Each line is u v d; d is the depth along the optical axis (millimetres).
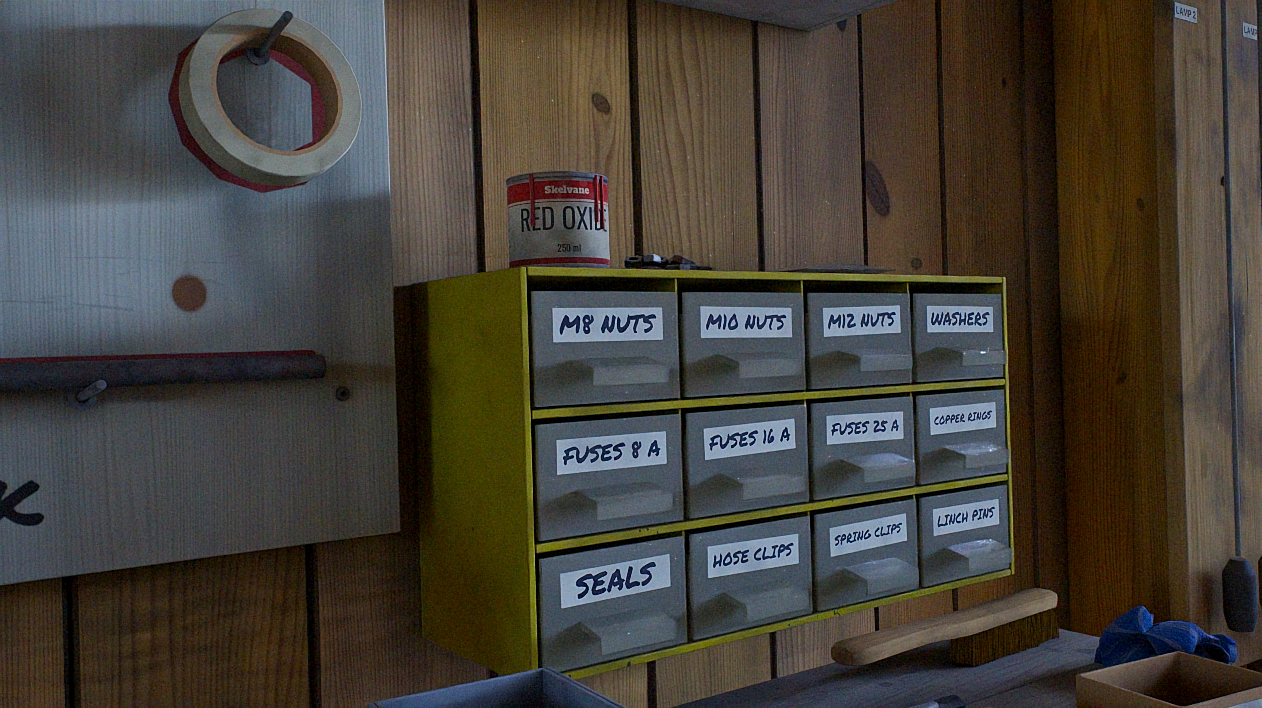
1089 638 905
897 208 1131
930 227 1161
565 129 893
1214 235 1183
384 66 757
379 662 792
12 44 626
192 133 661
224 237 693
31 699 663
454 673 827
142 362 640
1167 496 1155
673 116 957
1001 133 1235
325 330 730
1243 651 1204
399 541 802
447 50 831
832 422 831
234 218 696
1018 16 1262
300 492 718
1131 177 1209
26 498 627
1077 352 1267
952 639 849
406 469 806
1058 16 1277
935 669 831
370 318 748
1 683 654
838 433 835
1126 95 1211
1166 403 1152
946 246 1176
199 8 686
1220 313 1188
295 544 716
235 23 663
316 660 767
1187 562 1140
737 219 999
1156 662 715
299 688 757
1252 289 1230
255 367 675
